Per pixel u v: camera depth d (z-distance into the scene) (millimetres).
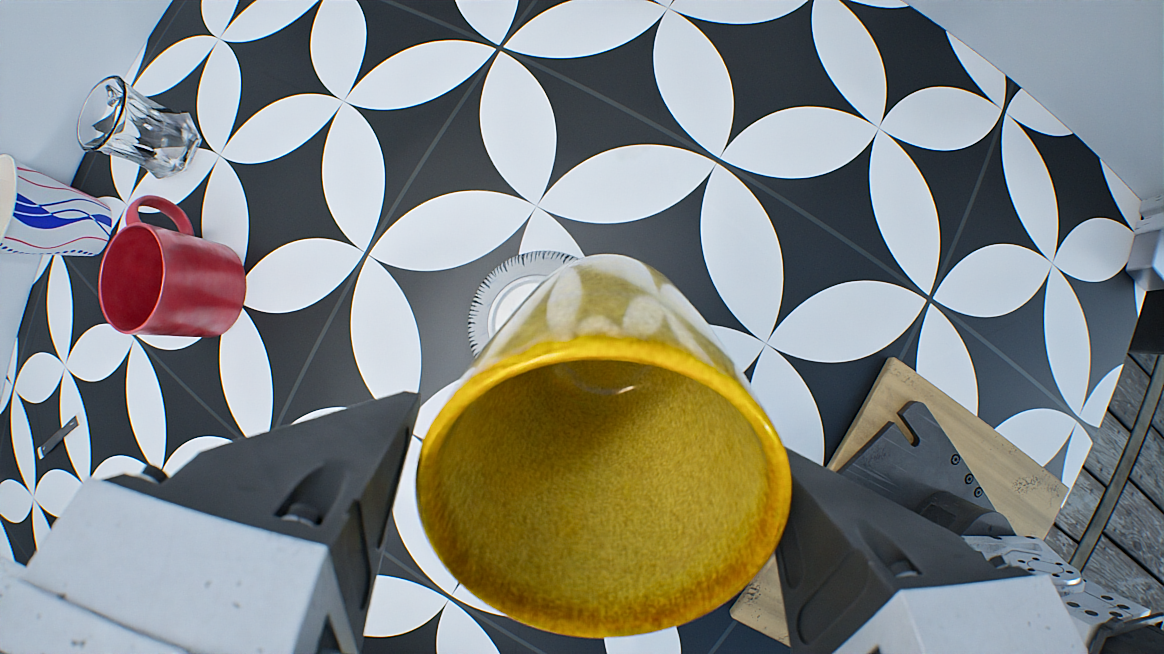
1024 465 340
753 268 376
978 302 360
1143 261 322
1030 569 200
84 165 437
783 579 113
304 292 404
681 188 382
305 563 63
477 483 143
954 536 97
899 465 341
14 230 306
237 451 85
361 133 405
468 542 129
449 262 394
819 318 371
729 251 378
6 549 438
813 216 374
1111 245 348
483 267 392
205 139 420
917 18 371
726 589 120
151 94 431
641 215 384
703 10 386
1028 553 236
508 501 153
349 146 406
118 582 51
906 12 372
